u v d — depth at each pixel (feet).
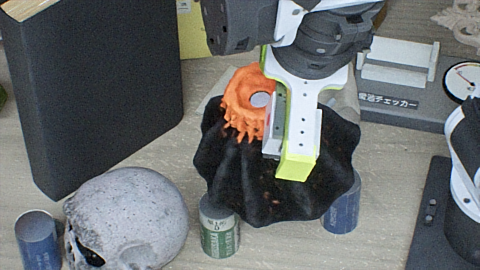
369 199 4.085
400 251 3.957
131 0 3.760
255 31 2.845
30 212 3.828
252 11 2.823
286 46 3.063
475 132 3.545
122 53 3.875
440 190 4.038
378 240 3.984
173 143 4.245
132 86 4.002
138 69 3.972
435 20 4.569
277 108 3.168
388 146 4.220
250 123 3.422
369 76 4.300
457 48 4.491
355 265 3.927
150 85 4.059
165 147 4.235
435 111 4.215
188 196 4.106
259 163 3.515
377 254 3.951
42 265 3.855
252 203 3.567
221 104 3.501
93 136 4.021
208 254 3.950
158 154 4.217
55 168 3.989
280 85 3.195
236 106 3.427
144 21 3.854
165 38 3.969
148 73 4.017
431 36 4.530
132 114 4.087
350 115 4.226
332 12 2.893
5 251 3.984
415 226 3.952
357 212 3.964
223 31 2.835
